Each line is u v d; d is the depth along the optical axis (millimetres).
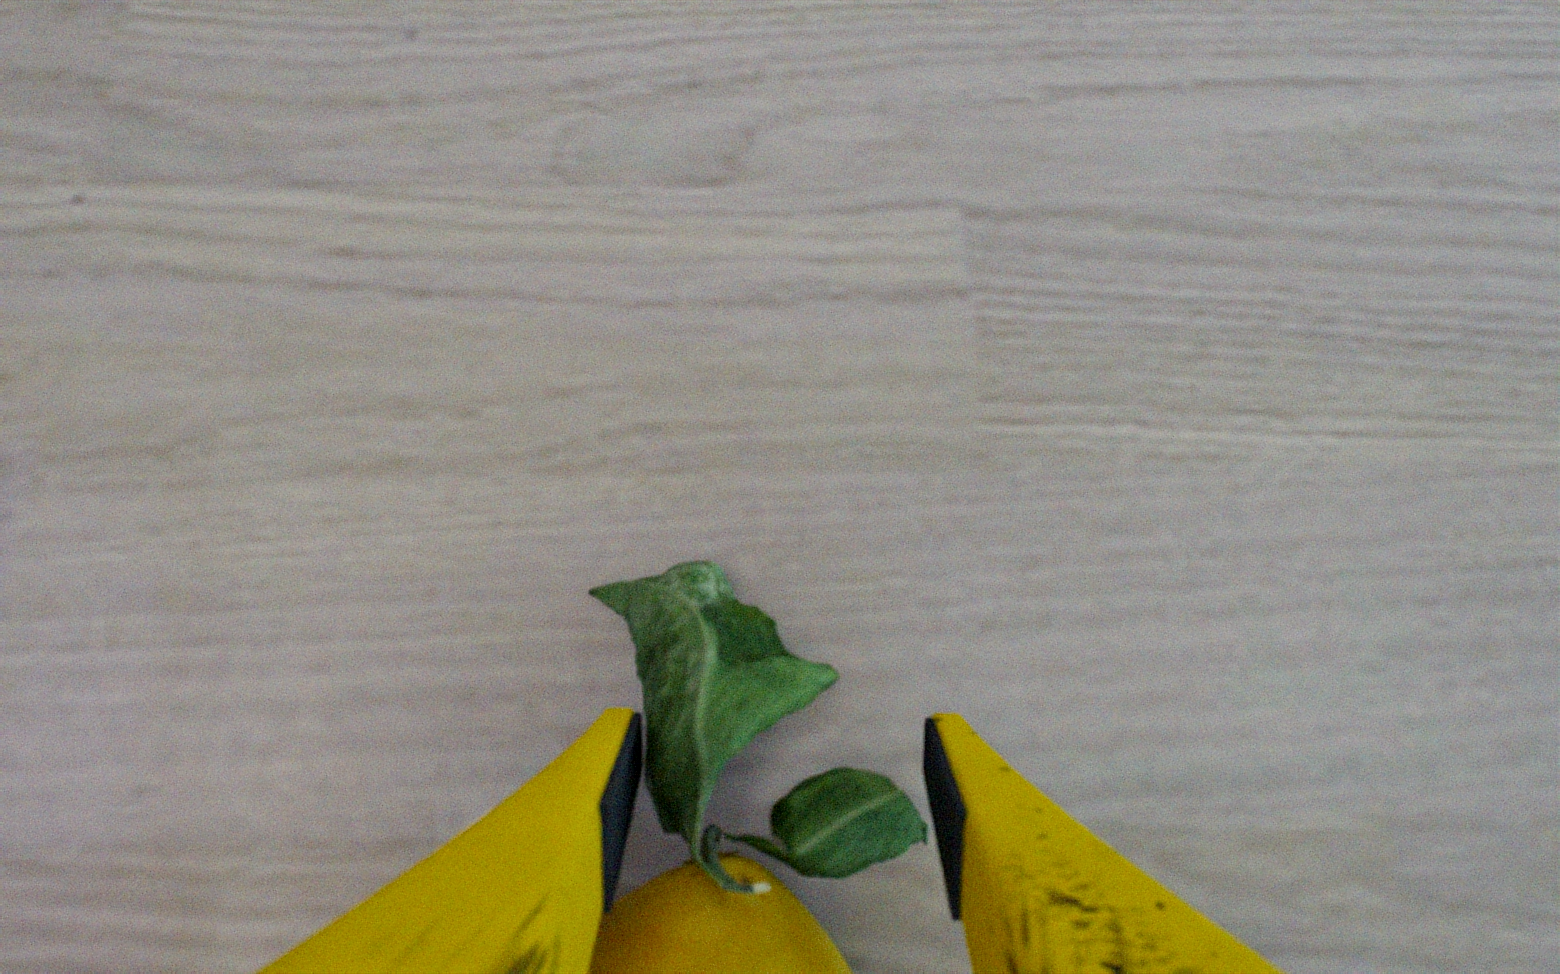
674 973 122
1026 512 185
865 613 178
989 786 127
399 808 165
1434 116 218
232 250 197
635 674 173
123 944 157
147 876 160
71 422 184
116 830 162
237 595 175
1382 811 170
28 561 176
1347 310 201
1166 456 190
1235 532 185
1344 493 189
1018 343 196
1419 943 163
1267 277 203
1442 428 194
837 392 192
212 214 200
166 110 207
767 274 199
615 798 128
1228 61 221
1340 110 217
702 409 190
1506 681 178
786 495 185
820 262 201
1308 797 170
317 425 186
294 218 200
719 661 149
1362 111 217
